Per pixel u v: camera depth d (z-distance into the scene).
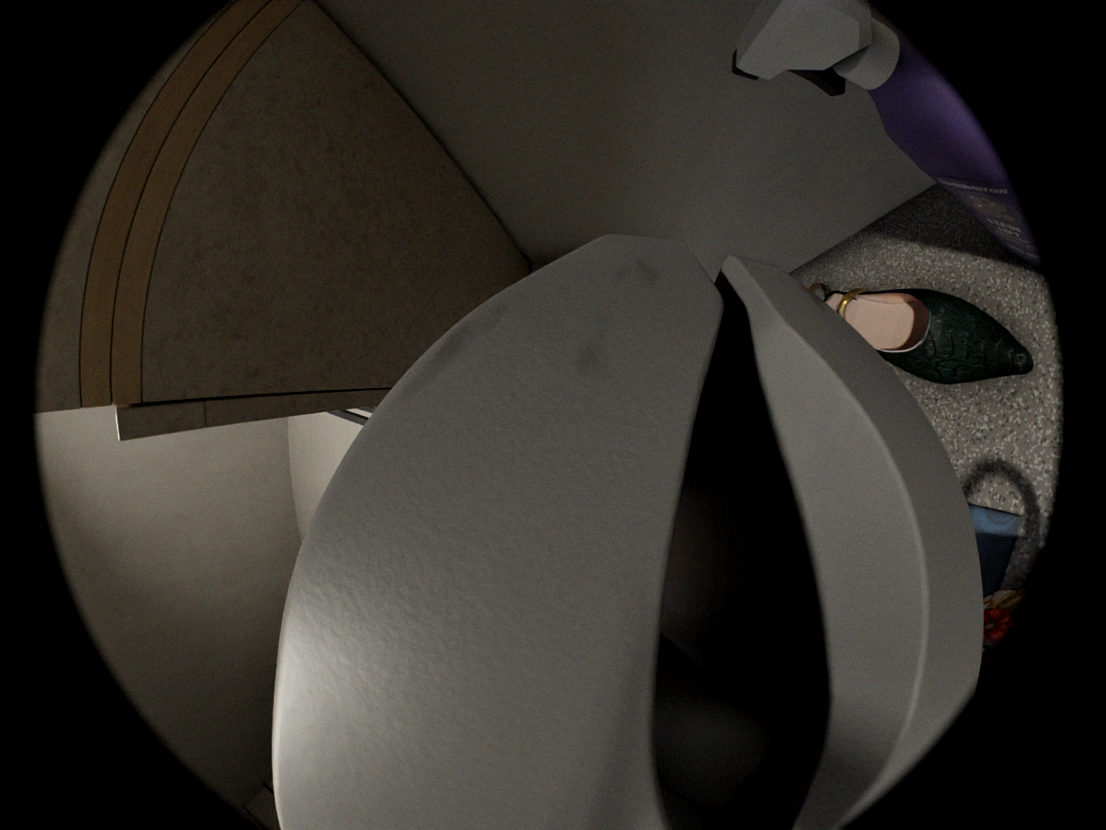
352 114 0.118
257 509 0.736
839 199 0.157
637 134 0.193
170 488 0.382
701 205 0.277
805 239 0.250
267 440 0.789
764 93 0.098
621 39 0.094
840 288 0.227
